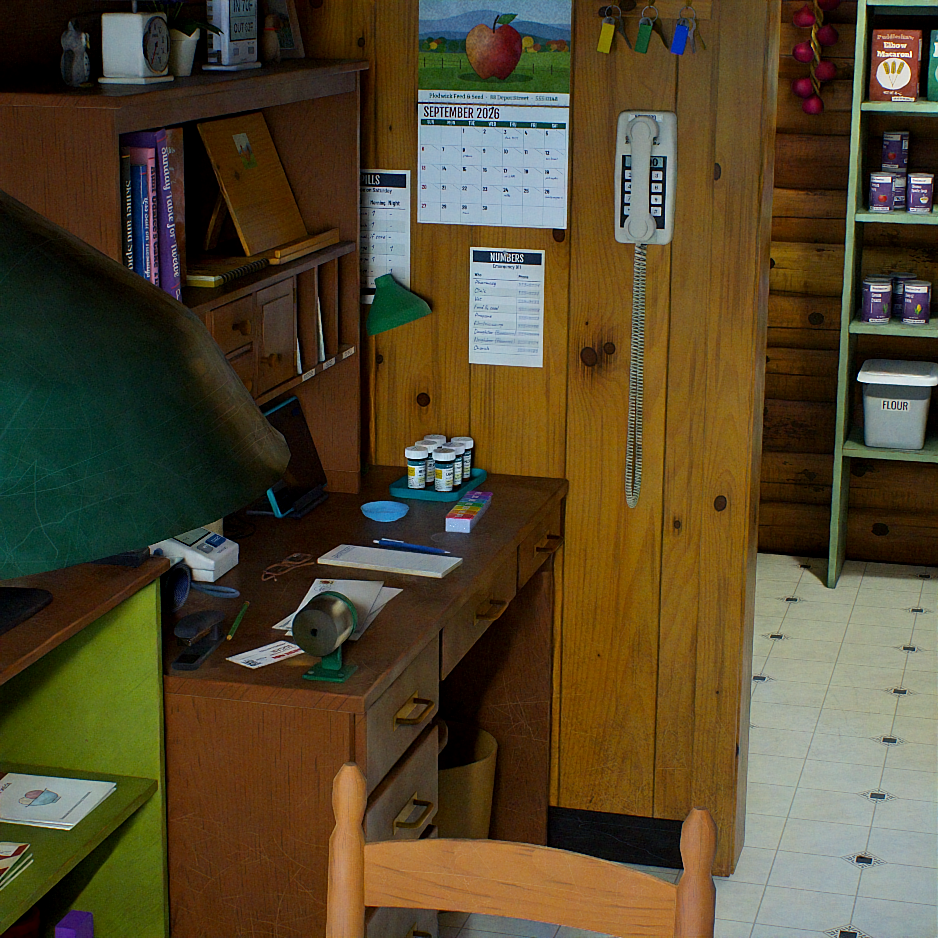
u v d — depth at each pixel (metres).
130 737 2.802
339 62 3.508
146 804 2.819
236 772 2.832
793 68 5.869
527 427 3.928
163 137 2.855
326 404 3.747
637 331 3.755
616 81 3.739
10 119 2.706
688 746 3.988
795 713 4.886
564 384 3.891
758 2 3.629
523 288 3.865
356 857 1.870
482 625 3.368
